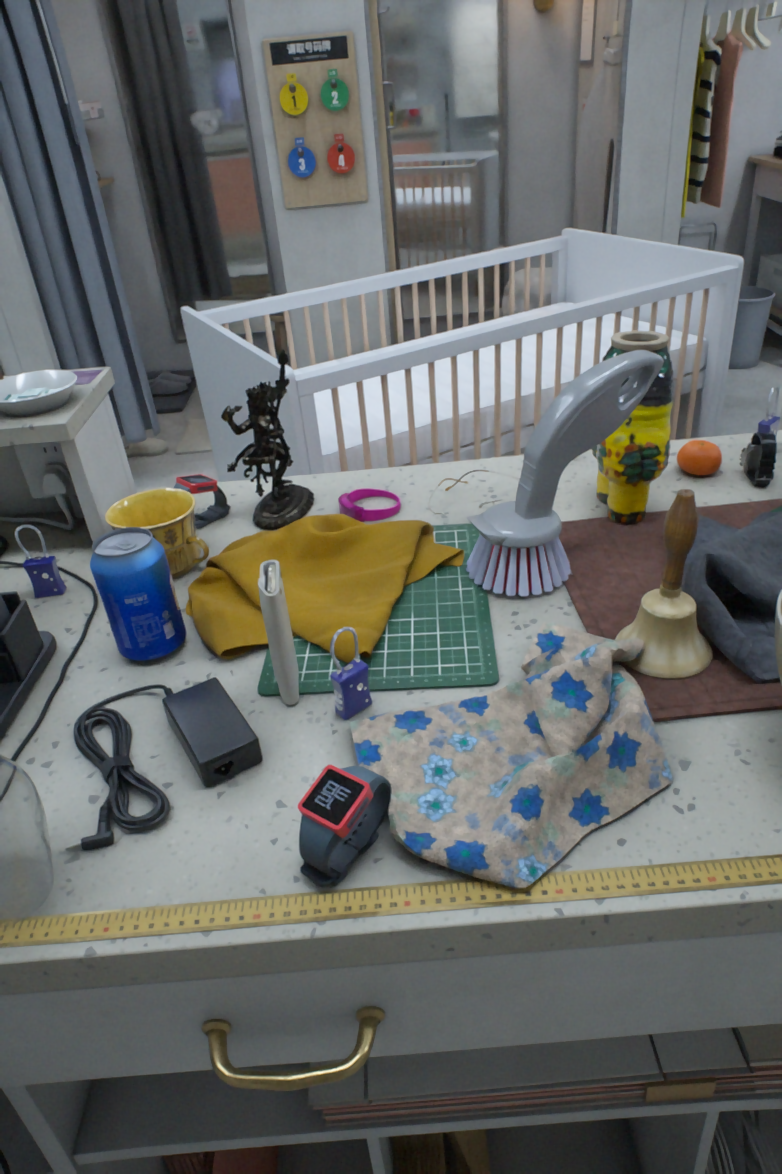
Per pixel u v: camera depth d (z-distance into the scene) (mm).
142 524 938
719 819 570
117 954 522
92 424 949
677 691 678
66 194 2766
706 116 3389
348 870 559
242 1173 1005
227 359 2140
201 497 1082
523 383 2283
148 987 547
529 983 561
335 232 2795
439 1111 723
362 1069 731
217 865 572
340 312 2941
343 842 572
